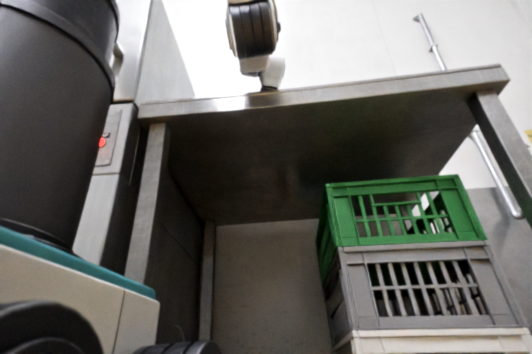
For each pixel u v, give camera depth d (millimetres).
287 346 1125
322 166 966
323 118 785
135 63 832
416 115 793
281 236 1320
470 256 697
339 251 717
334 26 1945
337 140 861
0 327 109
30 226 250
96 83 356
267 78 1019
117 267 629
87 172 328
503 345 612
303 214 1250
